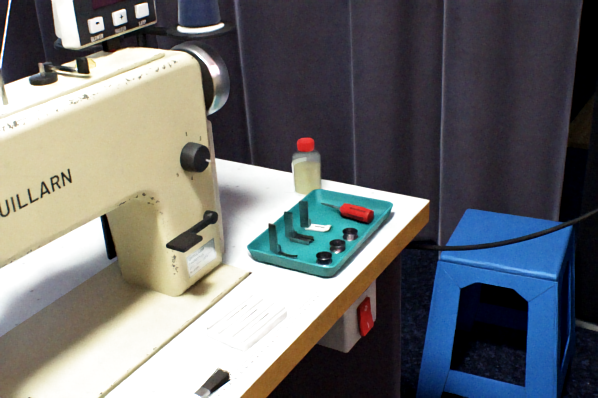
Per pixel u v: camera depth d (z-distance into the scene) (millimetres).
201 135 888
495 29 2026
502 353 2036
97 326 875
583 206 1957
